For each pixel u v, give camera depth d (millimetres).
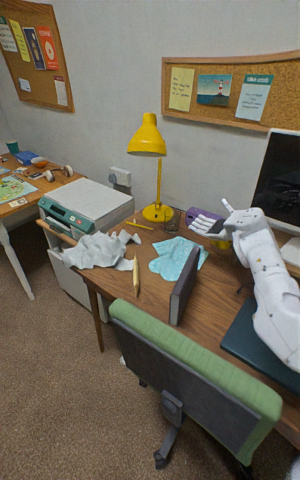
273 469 1130
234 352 697
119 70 1172
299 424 598
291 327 456
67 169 1661
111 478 1099
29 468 1143
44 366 1441
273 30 788
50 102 1601
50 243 1598
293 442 655
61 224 1348
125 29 1066
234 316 810
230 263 985
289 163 752
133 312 617
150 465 1118
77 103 1460
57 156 1877
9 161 1949
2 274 2017
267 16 788
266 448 1166
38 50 1441
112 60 1171
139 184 1459
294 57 768
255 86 849
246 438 556
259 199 865
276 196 824
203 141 1077
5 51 1642
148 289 903
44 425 1232
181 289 708
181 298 715
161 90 1067
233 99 911
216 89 929
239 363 694
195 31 906
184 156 1173
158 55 1023
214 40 881
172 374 603
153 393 1319
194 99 1000
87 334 1590
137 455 1139
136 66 1108
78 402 1295
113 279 944
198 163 1144
